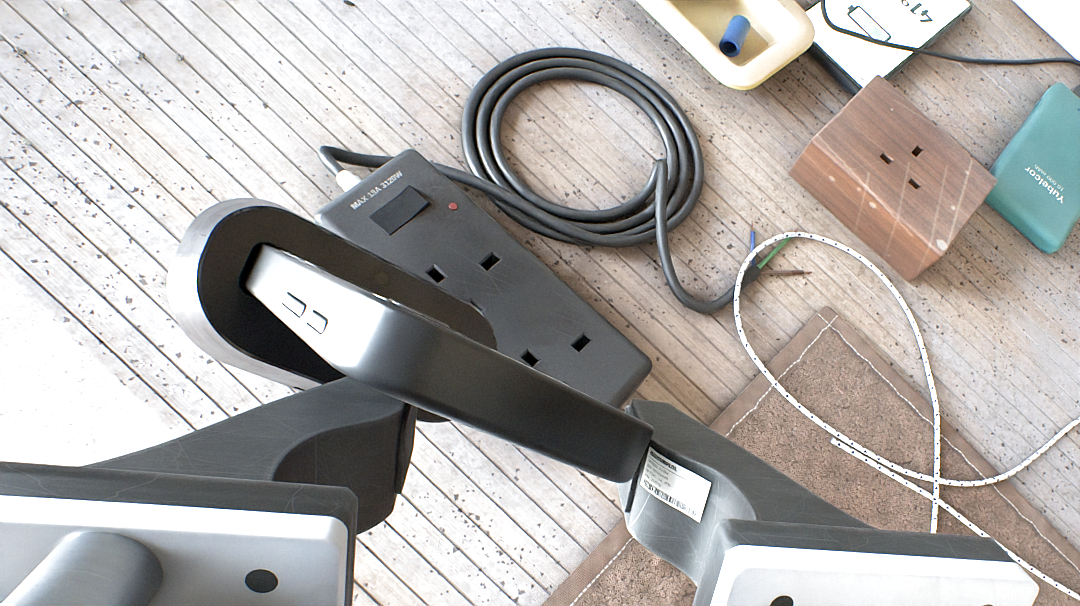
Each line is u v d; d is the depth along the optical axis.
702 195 0.418
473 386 0.106
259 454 0.101
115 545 0.066
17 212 0.306
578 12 0.434
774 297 0.411
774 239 0.417
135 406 1.091
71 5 0.341
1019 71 0.545
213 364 0.310
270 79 0.360
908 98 0.498
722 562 0.089
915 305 0.440
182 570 0.070
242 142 0.345
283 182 0.345
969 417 0.425
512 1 0.422
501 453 0.335
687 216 0.404
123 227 0.317
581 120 0.409
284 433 0.108
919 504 0.390
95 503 0.069
